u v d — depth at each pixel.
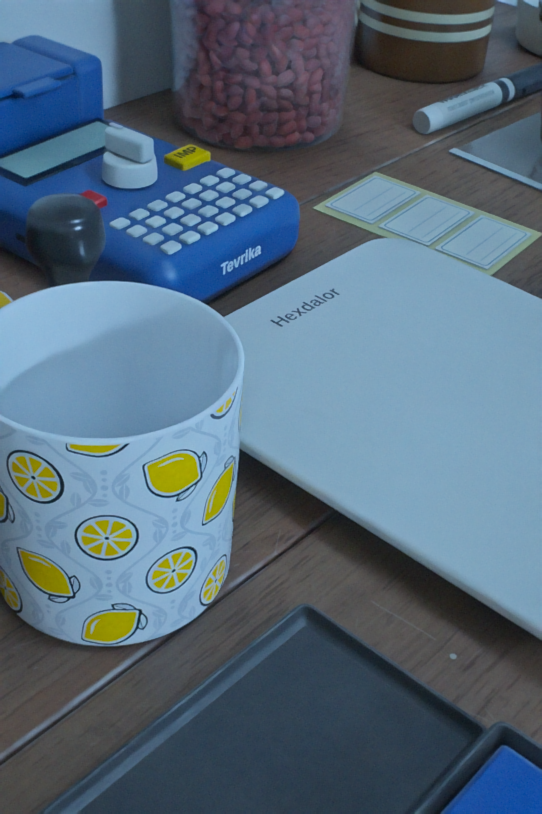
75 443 0.281
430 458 0.389
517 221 0.581
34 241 0.384
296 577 0.363
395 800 0.295
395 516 0.364
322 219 0.568
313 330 0.451
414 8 0.706
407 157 0.637
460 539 0.357
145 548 0.308
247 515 0.386
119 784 0.294
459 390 0.423
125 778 0.295
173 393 0.362
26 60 0.545
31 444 0.284
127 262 0.461
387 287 0.482
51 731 0.309
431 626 0.350
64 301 0.342
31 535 0.307
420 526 0.361
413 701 0.322
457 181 0.616
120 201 0.493
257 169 0.612
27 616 0.333
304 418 0.403
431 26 0.711
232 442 0.315
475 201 0.597
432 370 0.433
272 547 0.374
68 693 0.320
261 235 0.497
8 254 0.520
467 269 0.499
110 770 0.294
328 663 0.331
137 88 0.684
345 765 0.303
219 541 0.333
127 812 0.287
